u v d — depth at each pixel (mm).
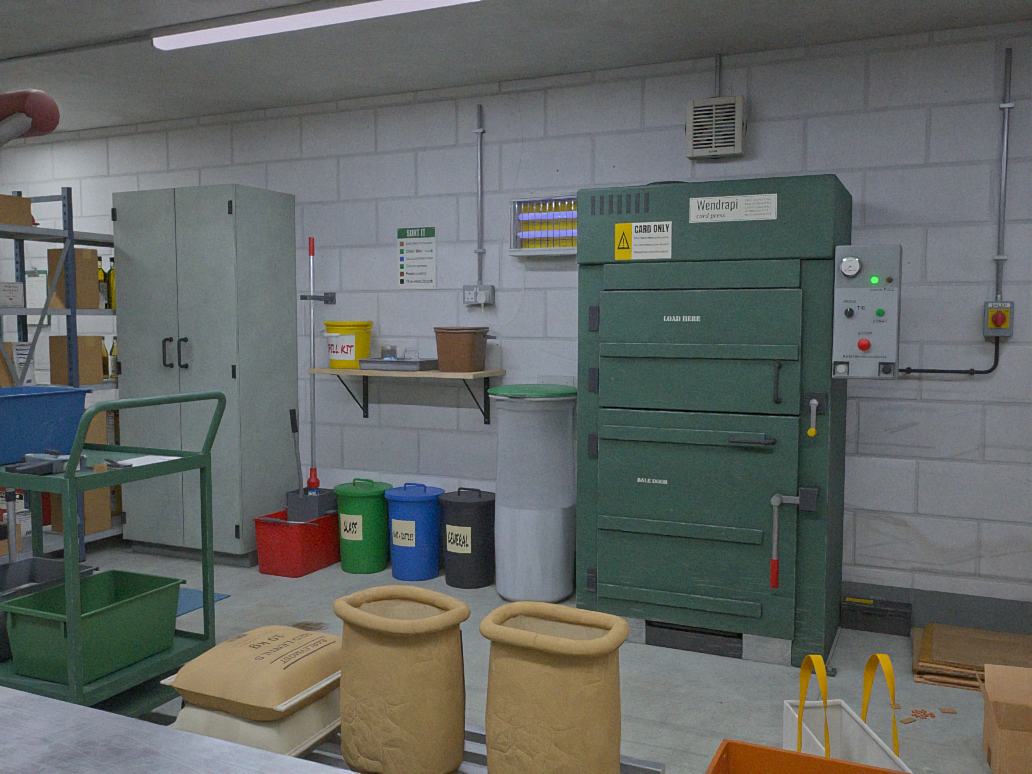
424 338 4519
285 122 4769
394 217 4540
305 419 4851
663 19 3376
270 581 4325
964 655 3192
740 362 3244
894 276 3009
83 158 5378
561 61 3928
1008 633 3416
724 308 3254
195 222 4469
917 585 3662
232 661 2317
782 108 3750
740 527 3279
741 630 3302
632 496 3438
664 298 3341
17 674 2567
